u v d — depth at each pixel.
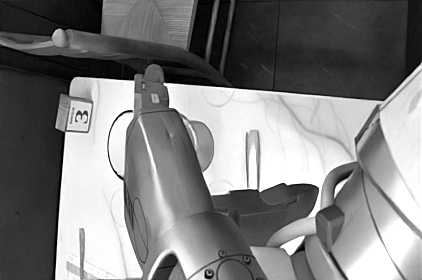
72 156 0.746
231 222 0.167
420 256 0.101
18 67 1.064
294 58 1.252
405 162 0.102
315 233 0.136
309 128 0.497
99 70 1.407
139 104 0.249
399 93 0.115
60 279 0.742
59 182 1.137
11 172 0.987
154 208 0.176
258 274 0.139
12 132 0.985
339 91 1.160
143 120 0.209
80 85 0.749
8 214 0.982
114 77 1.494
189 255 0.145
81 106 0.692
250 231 0.202
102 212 0.689
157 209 0.175
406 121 0.105
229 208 0.199
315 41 1.216
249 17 1.355
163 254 0.154
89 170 0.716
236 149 0.554
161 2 1.033
